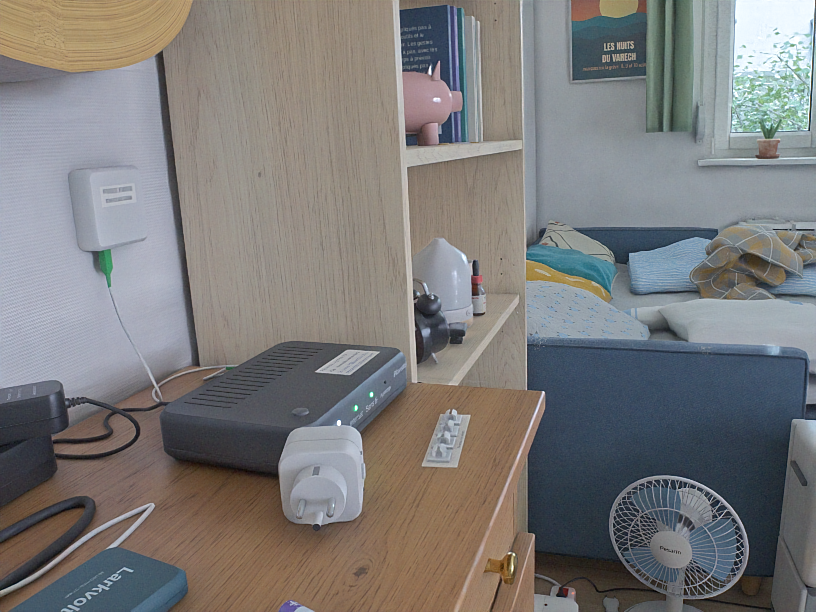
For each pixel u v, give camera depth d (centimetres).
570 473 156.2
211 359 82.8
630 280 279.9
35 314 61.6
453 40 117.9
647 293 256.2
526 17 306.8
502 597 61.0
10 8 45.5
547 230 312.5
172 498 50.2
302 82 70.7
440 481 51.0
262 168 74.5
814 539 118.8
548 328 169.8
